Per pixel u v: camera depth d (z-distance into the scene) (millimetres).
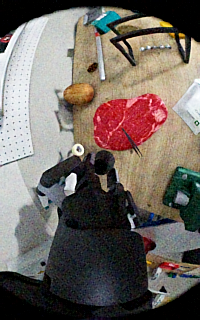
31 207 366
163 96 166
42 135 350
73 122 436
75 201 68
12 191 283
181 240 234
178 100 143
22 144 276
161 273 396
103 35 135
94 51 206
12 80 150
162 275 360
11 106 196
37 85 247
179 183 188
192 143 156
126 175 333
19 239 298
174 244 263
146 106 196
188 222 119
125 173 334
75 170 112
